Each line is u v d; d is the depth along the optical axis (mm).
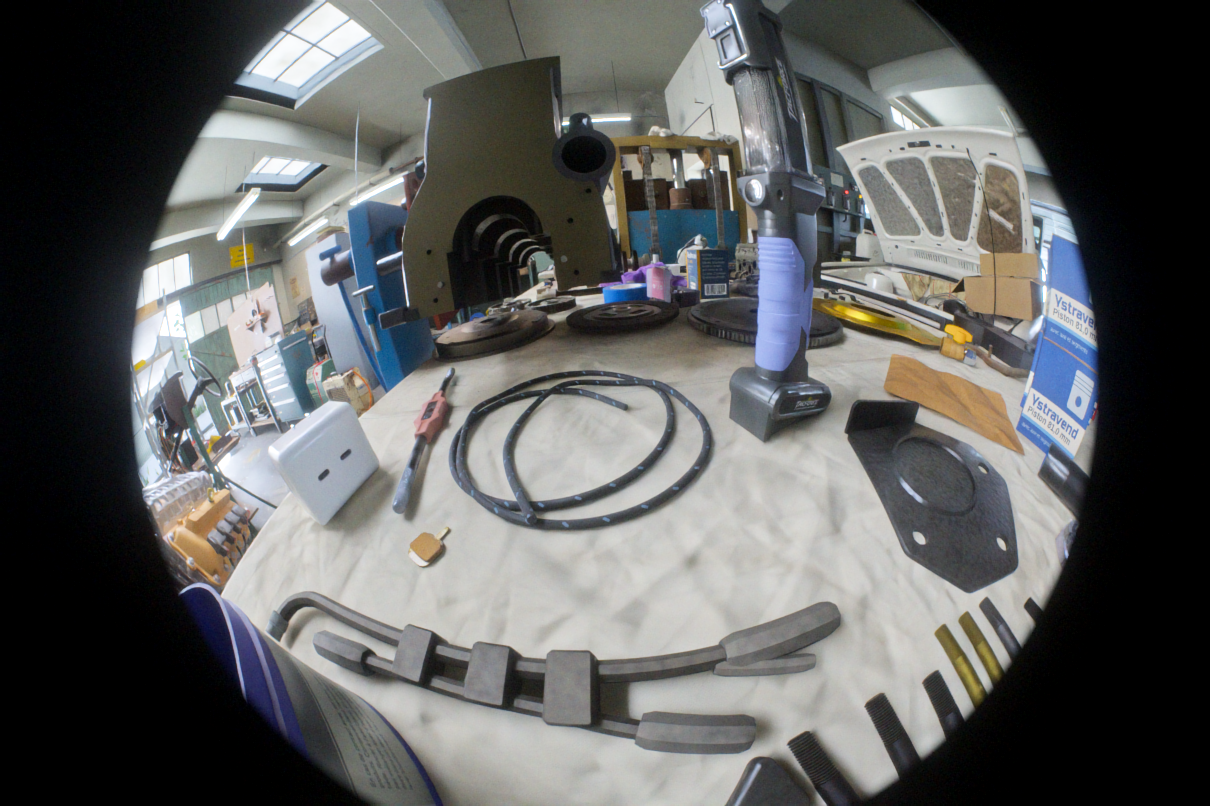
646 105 3289
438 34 904
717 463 188
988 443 114
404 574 117
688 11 1225
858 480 145
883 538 102
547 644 92
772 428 195
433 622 94
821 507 136
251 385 1818
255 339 1827
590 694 62
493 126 203
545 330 531
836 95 1547
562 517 161
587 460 206
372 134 2328
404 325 438
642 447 213
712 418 235
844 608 80
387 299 383
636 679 70
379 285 359
